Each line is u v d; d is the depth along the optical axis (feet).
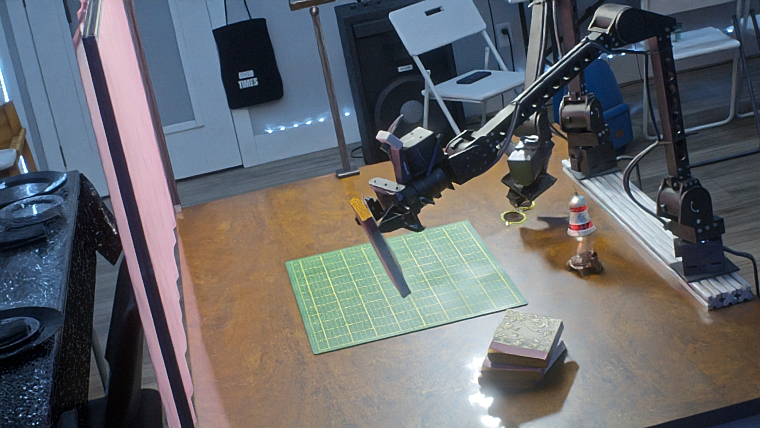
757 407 8.404
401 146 8.827
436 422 8.877
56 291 12.221
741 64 20.686
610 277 10.476
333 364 9.961
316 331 10.533
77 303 12.975
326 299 11.078
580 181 12.437
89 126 23.351
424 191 8.903
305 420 9.233
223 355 10.454
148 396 12.355
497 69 24.145
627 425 8.385
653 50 9.516
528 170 11.375
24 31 22.758
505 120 9.103
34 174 15.633
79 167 23.544
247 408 9.553
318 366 9.975
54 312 11.562
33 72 22.956
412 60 21.460
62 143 23.396
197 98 23.494
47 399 10.130
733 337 9.185
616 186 11.964
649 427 8.328
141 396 12.381
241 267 12.121
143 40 23.211
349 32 21.040
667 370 8.937
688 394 8.592
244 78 23.340
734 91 20.872
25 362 10.846
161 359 8.055
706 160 19.843
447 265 11.274
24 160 17.675
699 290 9.724
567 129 12.295
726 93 22.829
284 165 23.601
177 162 23.768
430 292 10.826
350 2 23.477
